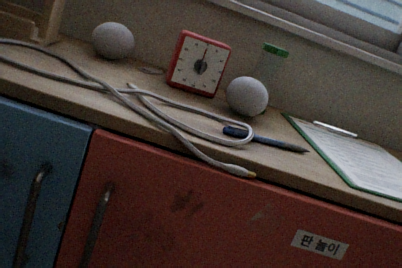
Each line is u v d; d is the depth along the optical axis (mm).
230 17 823
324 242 512
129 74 685
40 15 712
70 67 598
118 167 474
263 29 833
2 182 475
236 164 498
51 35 674
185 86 708
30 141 461
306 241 511
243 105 659
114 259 512
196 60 695
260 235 507
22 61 543
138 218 495
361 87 876
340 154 668
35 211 488
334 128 834
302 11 988
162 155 471
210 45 690
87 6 809
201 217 497
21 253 467
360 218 505
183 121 548
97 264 513
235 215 497
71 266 513
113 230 499
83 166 496
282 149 590
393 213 526
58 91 483
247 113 669
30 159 468
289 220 502
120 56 728
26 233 459
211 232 504
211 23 826
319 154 633
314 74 864
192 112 604
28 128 456
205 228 502
